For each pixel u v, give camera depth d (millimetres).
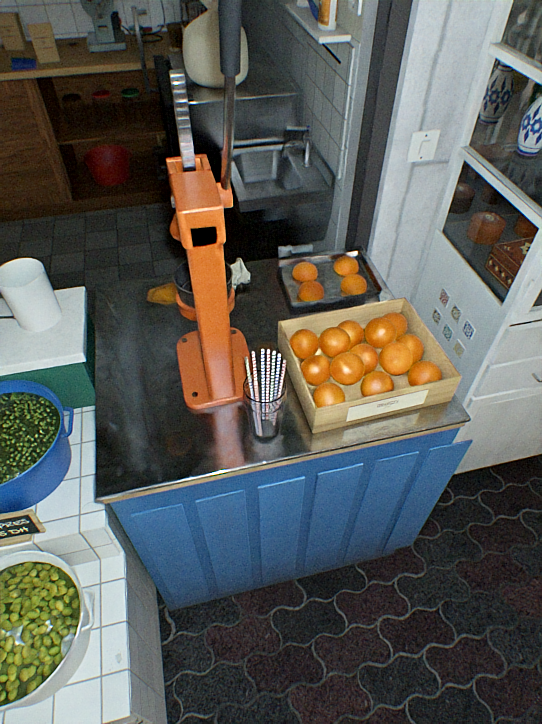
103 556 1215
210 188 760
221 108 1863
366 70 1357
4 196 3015
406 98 1205
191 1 2198
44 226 3164
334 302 1306
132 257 2938
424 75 1174
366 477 1180
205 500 1058
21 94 2639
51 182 3020
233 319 1262
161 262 2905
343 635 1577
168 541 1168
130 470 970
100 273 2835
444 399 1072
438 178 1400
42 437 1089
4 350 1189
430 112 1247
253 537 1289
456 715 1435
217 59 1813
